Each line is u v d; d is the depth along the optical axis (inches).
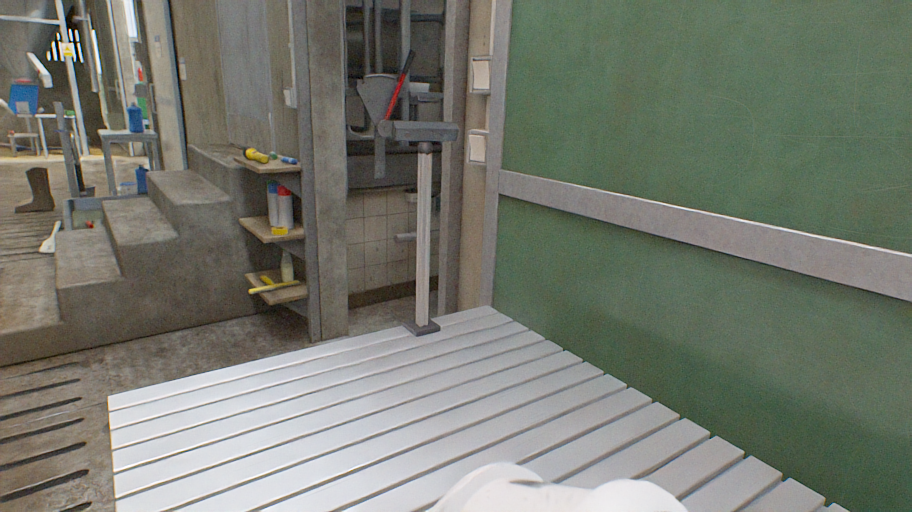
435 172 120.46
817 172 29.17
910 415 27.46
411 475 26.94
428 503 25.20
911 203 26.14
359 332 110.19
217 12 131.02
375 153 109.66
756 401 33.82
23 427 76.67
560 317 46.95
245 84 121.54
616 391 35.76
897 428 28.00
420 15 117.33
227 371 35.89
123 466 26.79
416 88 164.19
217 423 30.40
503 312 53.45
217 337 105.61
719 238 33.84
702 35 33.14
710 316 35.46
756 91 31.07
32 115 365.44
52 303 102.36
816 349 30.54
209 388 33.82
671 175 36.23
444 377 36.21
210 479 26.12
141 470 26.56
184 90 179.72
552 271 46.91
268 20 102.60
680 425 31.98
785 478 33.09
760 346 33.08
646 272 39.00
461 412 32.34
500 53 47.72
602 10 38.75
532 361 39.42
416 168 117.11
